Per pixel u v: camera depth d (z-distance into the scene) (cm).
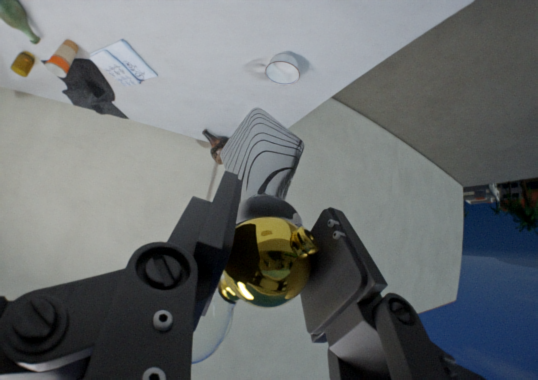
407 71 119.4
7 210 72.2
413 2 25.0
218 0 33.8
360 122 183.1
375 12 29.8
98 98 70.3
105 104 84.6
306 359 130.7
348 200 163.3
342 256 5.7
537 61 61.9
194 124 96.6
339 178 162.4
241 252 6.0
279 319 127.7
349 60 43.7
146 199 107.8
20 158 78.6
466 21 68.2
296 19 36.1
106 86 68.8
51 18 33.7
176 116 90.7
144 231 105.1
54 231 84.0
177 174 116.5
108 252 95.3
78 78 63.1
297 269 5.8
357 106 175.8
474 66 91.0
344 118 174.9
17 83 65.2
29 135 81.9
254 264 5.7
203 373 102.7
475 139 160.4
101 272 91.9
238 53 48.8
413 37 31.9
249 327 119.3
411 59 108.6
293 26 38.0
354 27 34.6
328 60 45.5
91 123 99.0
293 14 35.0
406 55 107.1
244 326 118.2
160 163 113.3
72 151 93.1
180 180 116.7
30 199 79.6
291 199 142.9
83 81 64.3
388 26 31.8
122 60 53.1
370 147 183.6
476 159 194.0
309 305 6.3
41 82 65.6
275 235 6.1
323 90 57.2
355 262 5.1
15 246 72.0
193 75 60.1
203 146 124.5
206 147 125.2
